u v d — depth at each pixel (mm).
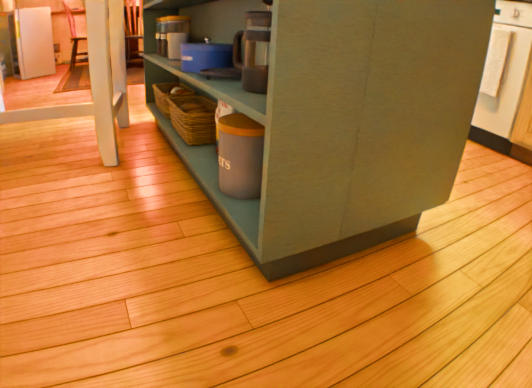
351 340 564
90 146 1374
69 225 830
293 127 516
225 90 684
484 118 1673
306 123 524
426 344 550
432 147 723
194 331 568
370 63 531
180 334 558
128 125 1635
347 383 483
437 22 562
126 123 1625
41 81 3150
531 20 1280
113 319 570
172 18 1181
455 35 602
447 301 651
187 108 1189
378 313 625
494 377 468
